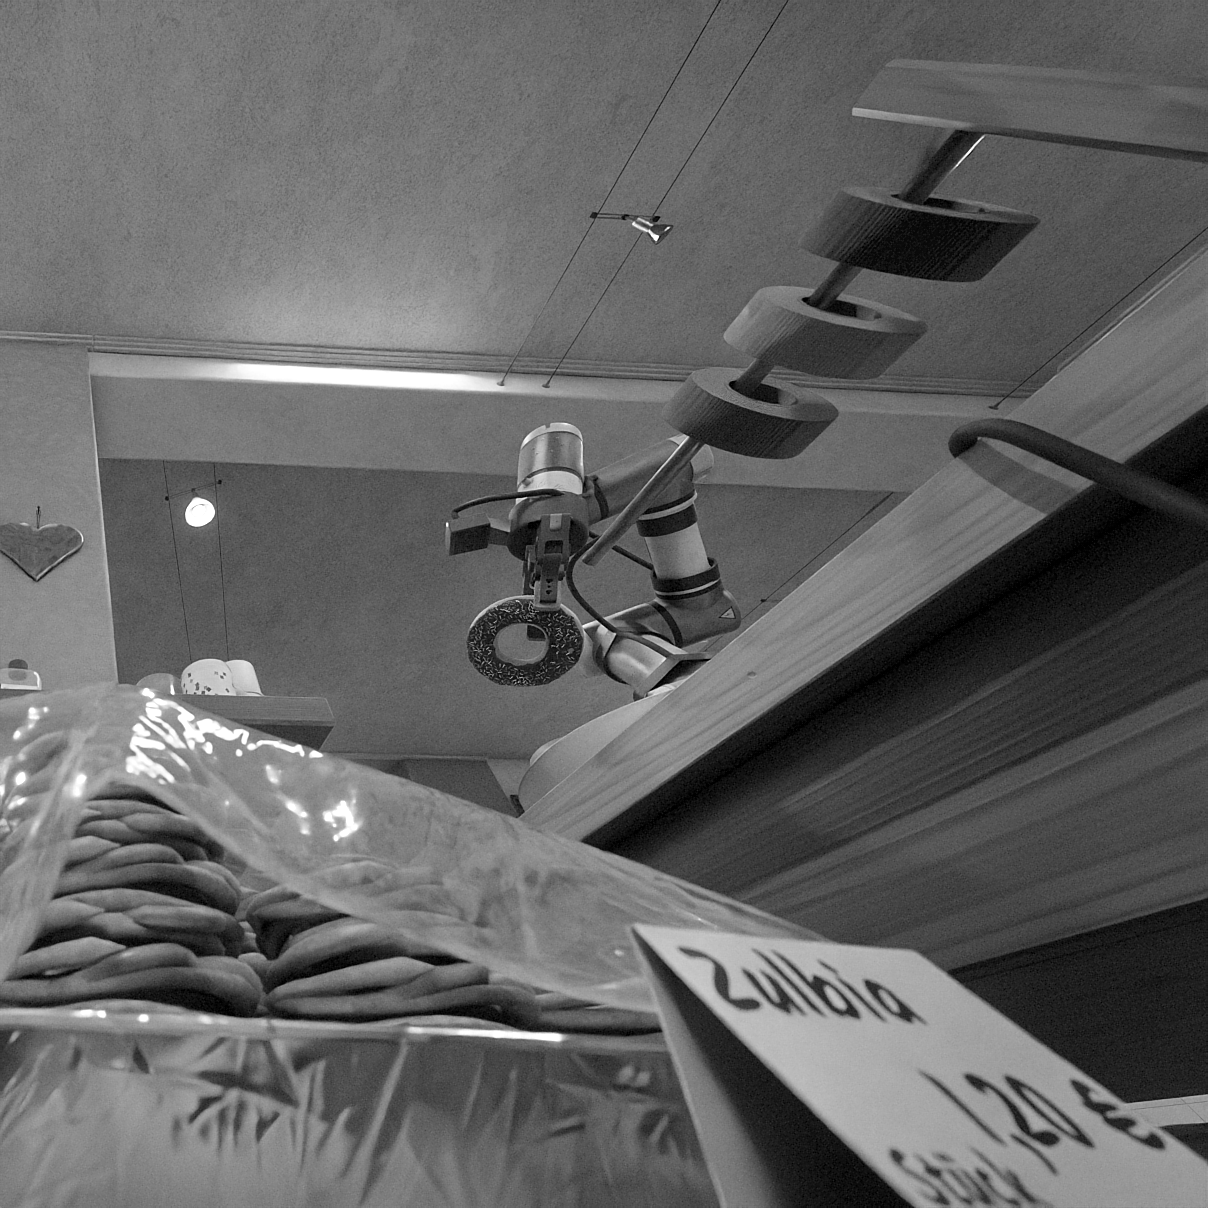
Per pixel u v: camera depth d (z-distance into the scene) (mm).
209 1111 138
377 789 4565
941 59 1739
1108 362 242
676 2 1656
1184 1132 1365
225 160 1896
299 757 856
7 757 854
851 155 1893
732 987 106
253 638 3428
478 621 696
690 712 391
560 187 1948
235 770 879
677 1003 109
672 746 401
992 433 257
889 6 1663
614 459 2394
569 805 477
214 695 823
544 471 736
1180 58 1739
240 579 3116
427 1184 138
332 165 1906
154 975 170
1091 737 261
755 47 1719
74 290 2156
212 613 3288
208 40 1705
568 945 508
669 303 2193
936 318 2233
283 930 228
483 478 2701
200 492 2748
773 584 3151
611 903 472
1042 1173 87
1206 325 222
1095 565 261
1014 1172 87
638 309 2207
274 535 2919
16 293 2162
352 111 1814
